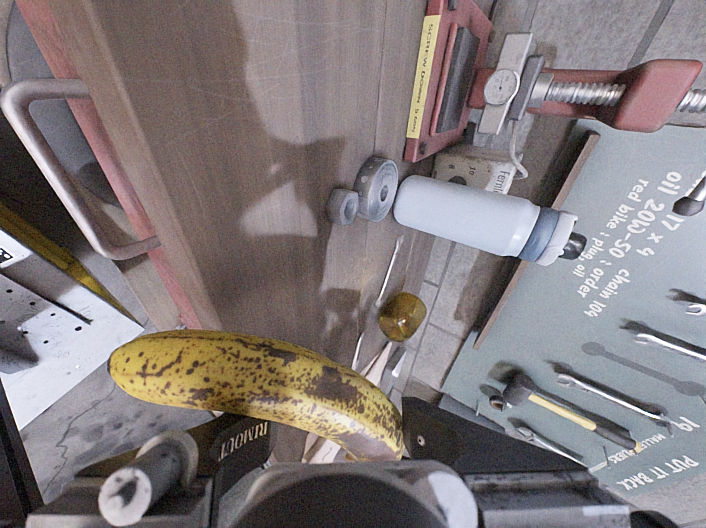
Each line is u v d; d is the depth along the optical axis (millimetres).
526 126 504
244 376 109
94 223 174
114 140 120
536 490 71
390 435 136
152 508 63
